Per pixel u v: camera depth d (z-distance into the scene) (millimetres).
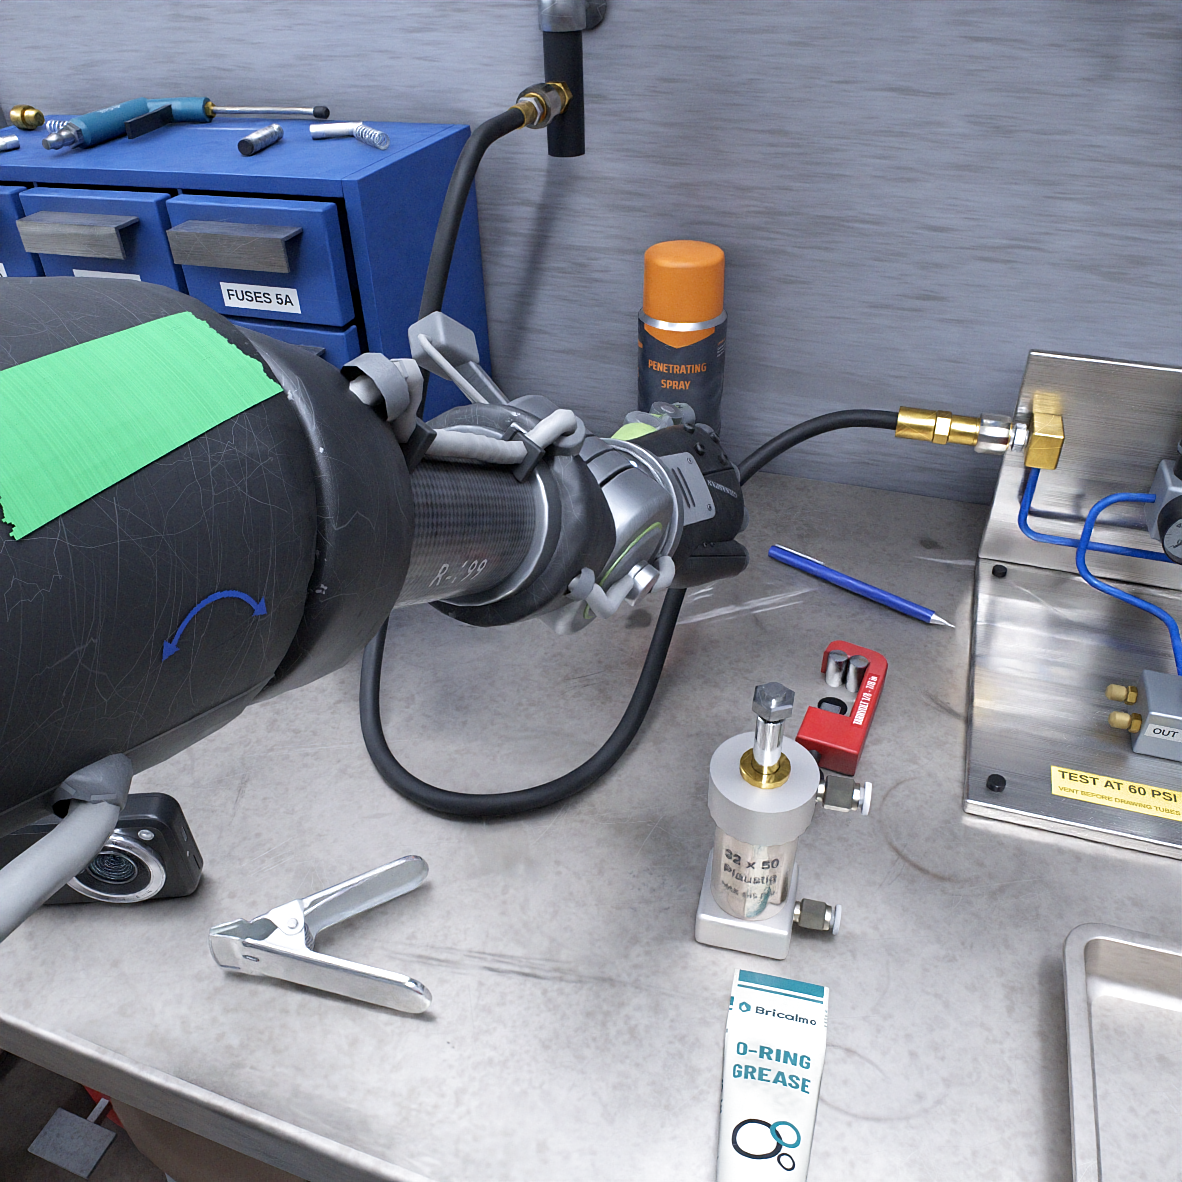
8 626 101
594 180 740
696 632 659
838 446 800
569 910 486
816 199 694
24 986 456
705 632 659
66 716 111
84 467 109
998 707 578
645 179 726
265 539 131
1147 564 661
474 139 548
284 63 766
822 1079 413
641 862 508
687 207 728
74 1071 449
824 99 654
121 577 112
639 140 711
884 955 460
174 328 130
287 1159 414
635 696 586
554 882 499
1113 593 634
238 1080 418
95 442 111
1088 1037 392
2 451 102
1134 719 538
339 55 748
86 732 115
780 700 387
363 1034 435
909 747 568
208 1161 651
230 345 136
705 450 473
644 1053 425
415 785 539
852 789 407
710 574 470
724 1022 435
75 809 118
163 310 133
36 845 108
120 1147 1244
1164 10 561
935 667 624
